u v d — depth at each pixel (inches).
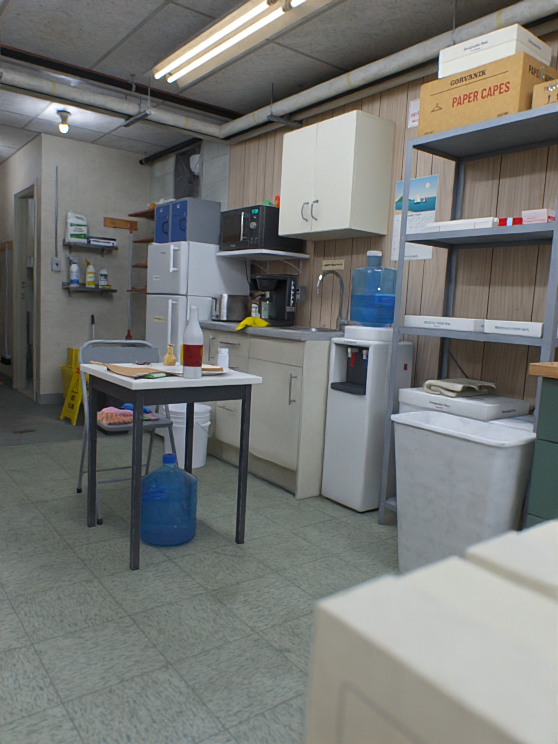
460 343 114.06
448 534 82.31
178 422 138.41
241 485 96.82
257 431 132.98
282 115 147.86
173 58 129.17
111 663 64.21
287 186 138.09
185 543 97.24
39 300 208.77
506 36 89.32
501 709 13.46
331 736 17.61
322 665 17.88
